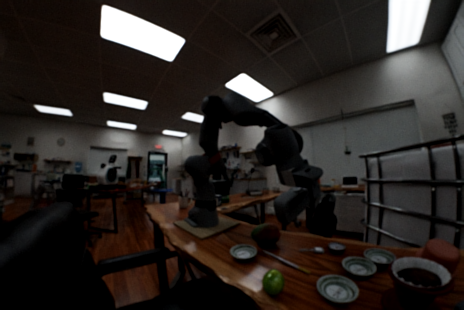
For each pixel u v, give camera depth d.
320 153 2.664
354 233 1.735
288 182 0.381
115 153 5.471
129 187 2.489
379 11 1.011
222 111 0.687
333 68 2.272
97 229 1.911
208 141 0.753
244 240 0.569
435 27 0.819
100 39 1.492
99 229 1.914
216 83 2.991
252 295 0.268
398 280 0.136
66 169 3.883
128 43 1.694
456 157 0.325
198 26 1.600
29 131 3.143
